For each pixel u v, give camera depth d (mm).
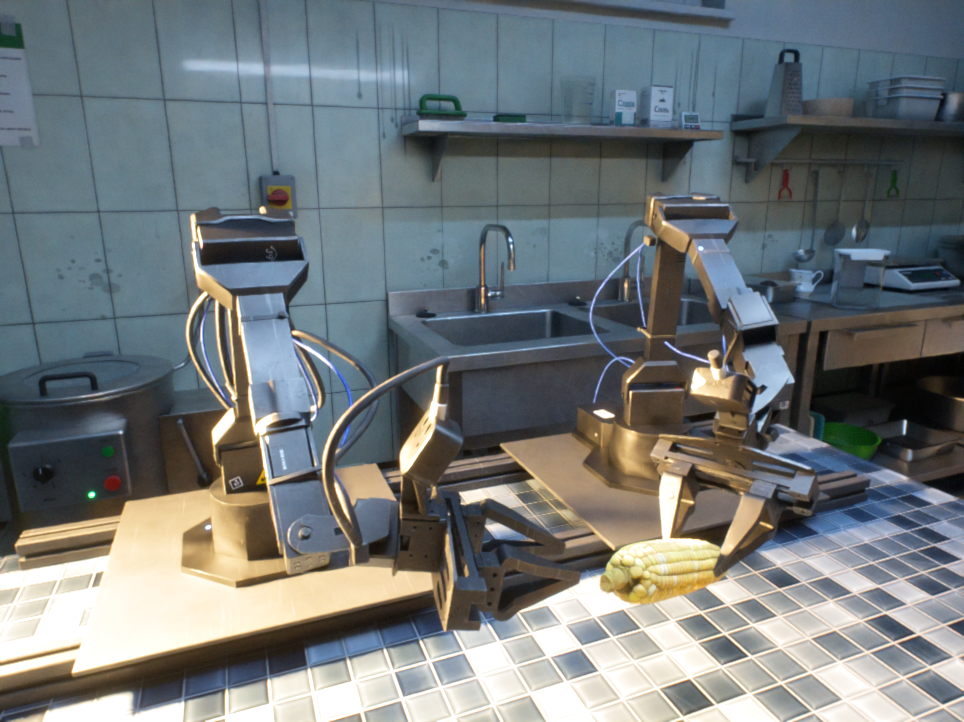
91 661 636
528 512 1020
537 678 673
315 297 2049
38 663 642
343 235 2037
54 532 896
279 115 1891
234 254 613
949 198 3006
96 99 1720
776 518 582
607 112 2271
